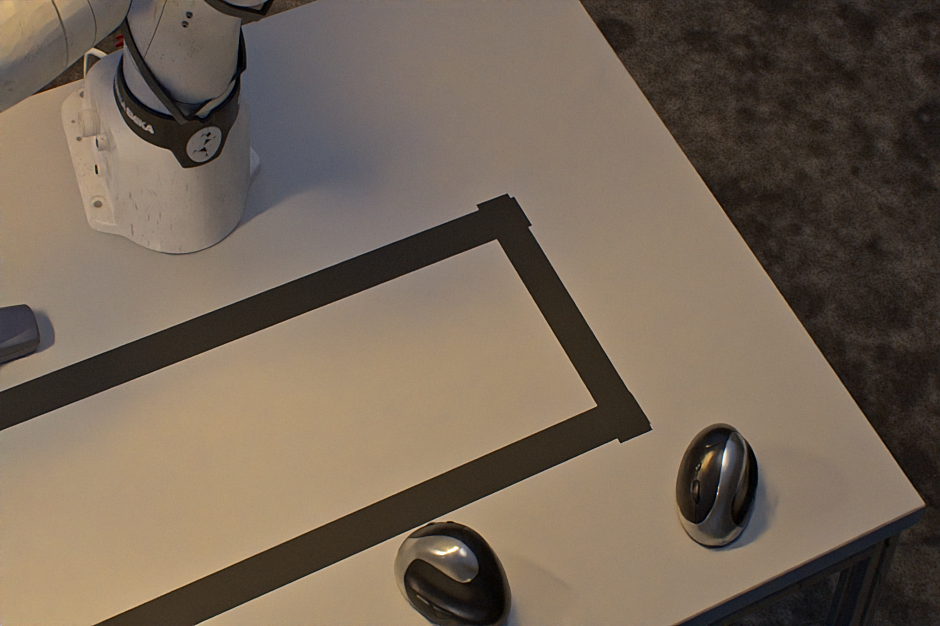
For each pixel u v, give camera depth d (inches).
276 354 96.10
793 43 152.64
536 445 94.98
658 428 96.18
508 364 97.17
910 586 129.40
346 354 96.51
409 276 99.23
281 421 94.22
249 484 92.32
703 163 145.72
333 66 105.64
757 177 145.59
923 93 151.43
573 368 97.44
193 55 93.00
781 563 93.08
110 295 96.84
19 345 94.02
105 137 97.76
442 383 96.22
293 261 98.98
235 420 93.99
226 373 95.26
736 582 92.32
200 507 91.45
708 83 149.79
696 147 146.43
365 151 102.96
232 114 96.37
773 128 148.09
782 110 149.10
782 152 147.01
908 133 149.17
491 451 94.56
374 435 94.35
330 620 89.23
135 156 96.48
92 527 90.37
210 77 94.15
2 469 91.40
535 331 98.33
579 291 99.83
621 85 107.03
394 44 106.86
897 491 95.75
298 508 91.95
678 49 151.18
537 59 107.36
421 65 106.30
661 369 97.94
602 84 106.93
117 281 97.30
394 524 92.02
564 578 91.51
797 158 146.87
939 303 141.41
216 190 97.89
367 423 94.65
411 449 94.17
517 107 105.51
